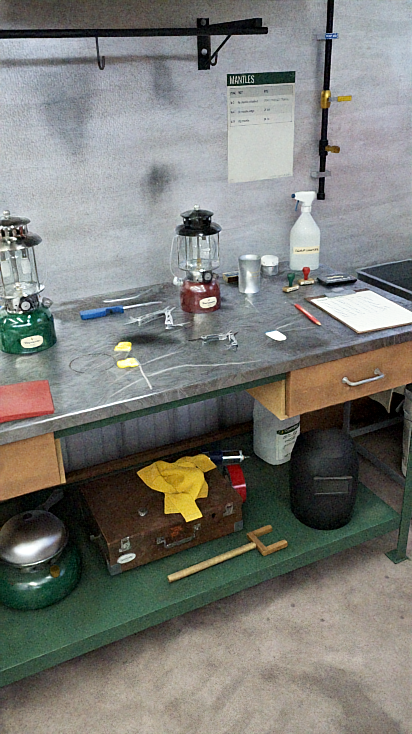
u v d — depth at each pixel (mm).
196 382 1505
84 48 1815
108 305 2010
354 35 2167
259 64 2058
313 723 1676
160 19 1875
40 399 1439
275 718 1692
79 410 1400
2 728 1693
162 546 1938
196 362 1606
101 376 1550
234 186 2183
